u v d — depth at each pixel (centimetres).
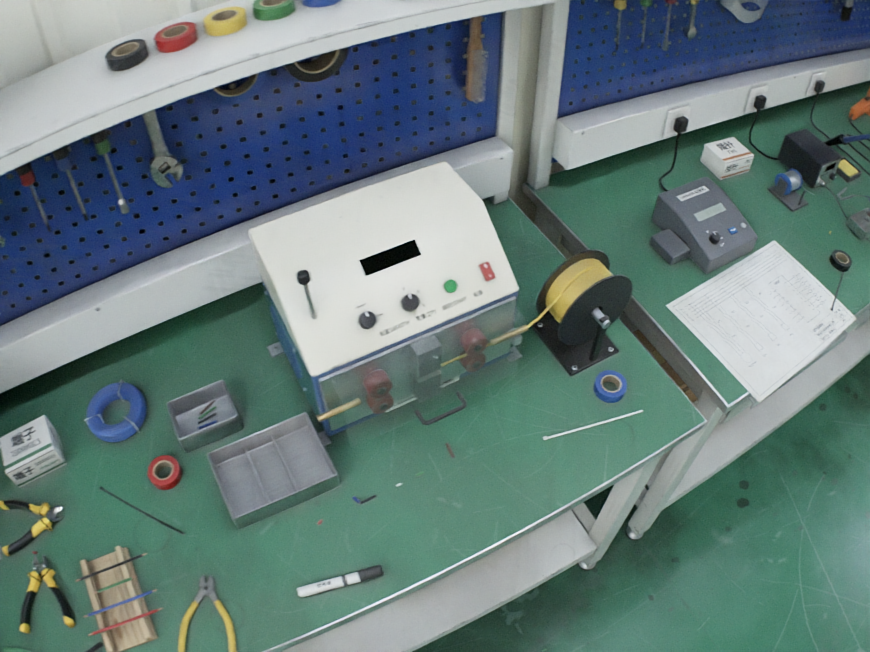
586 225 155.9
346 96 120.3
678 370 154.4
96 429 118.2
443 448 119.6
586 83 147.0
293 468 116.8
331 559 106.3
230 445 115.0
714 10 156.1
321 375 105.9
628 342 134.0
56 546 105.1
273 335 136.1
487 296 114.4
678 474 156.2
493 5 93.4
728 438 189.2
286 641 97.0
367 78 119.6
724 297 141.5
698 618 172.8
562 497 113.0
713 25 151.7
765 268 147.3
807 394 197.9
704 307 139.7
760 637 166.5
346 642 154.4
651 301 140.9
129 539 107.1
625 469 116.0
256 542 108.0
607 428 121.5
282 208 130.4
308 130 121.7
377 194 117.0
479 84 128.7
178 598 100.8
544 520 111.0
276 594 102.1
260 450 119.0
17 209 99.8
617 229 155.1
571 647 170.2
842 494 194.3
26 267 108.5
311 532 109.4
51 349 115.8
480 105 137.4
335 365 106.3
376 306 109.0
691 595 177.6
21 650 90.3
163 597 100.7
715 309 139.3
